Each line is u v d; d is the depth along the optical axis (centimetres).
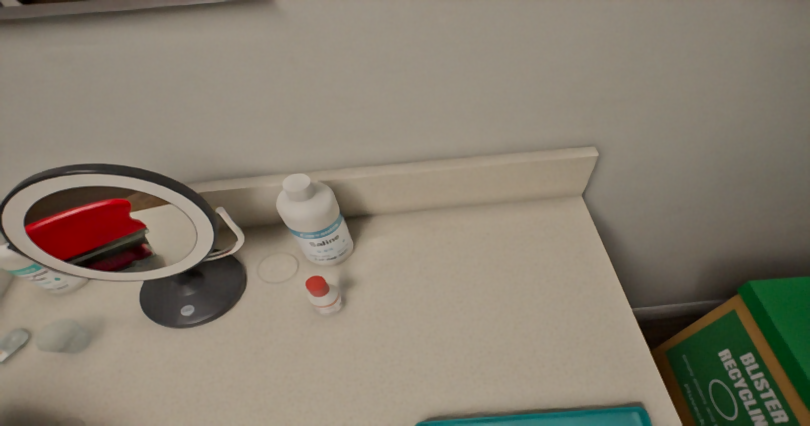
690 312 127.5
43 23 38.3
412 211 65.8
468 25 42.2
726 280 110.3
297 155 56.0
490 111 52.4
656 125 57.1
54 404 51.4
